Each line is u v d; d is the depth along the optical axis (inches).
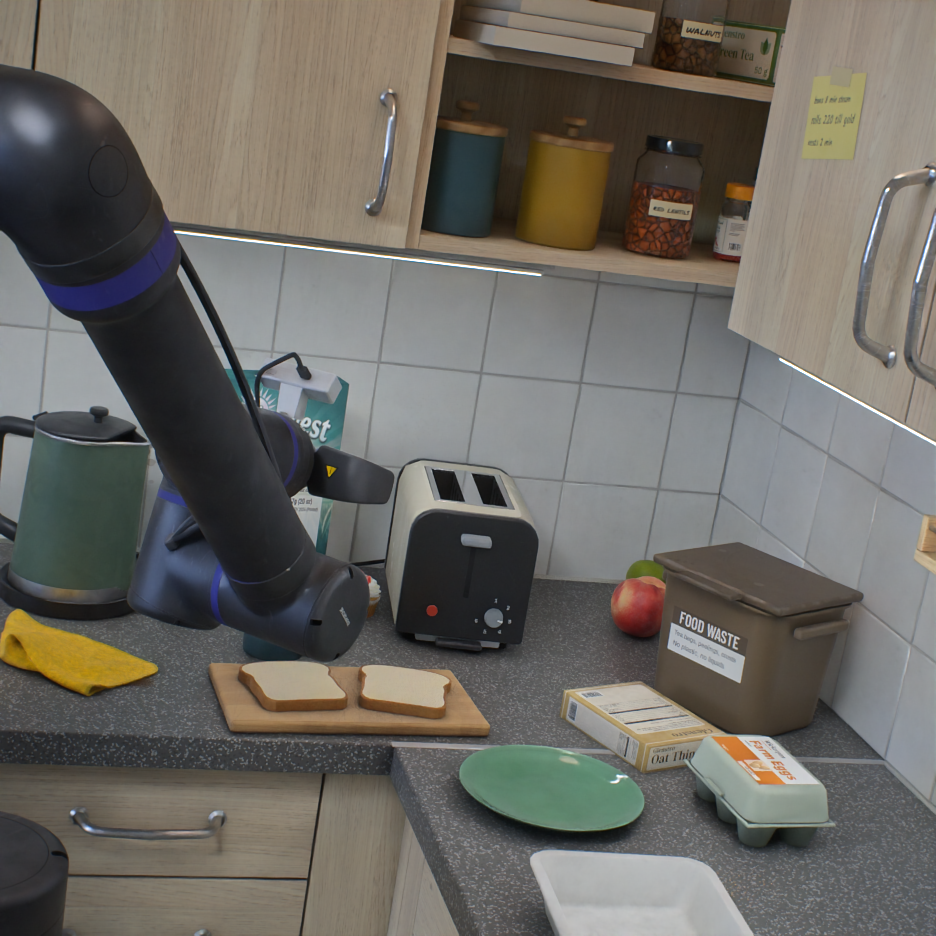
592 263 83.63
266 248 91.61
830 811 75.21
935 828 75.19
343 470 72.93
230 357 60.48
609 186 94.76
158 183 76.69
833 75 64.62
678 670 83.95
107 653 79.55
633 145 94.42
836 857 70.87
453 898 64.12
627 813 70.58
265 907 77.29
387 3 76.91
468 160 81.87
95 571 83.45
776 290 67.89
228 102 76.43
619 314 97.63
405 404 96.02
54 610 82.82
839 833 73.17
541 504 99.80
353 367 94.67
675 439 100.72
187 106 76.05
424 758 74.01
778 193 68.45
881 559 83.63
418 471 92.03
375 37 77.20
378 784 76.92
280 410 73.06
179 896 76.08
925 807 77.23
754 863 69.18
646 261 84.77
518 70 91.67
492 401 97.24
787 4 94.29
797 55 67.81
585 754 77.08
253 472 59.70
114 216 49.64
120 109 75.38
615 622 93.19
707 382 100.19
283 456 69.77
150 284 51.81
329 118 77.73
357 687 78.87
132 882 75.32
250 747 73.23
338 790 76.51
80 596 83.36
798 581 83.16
